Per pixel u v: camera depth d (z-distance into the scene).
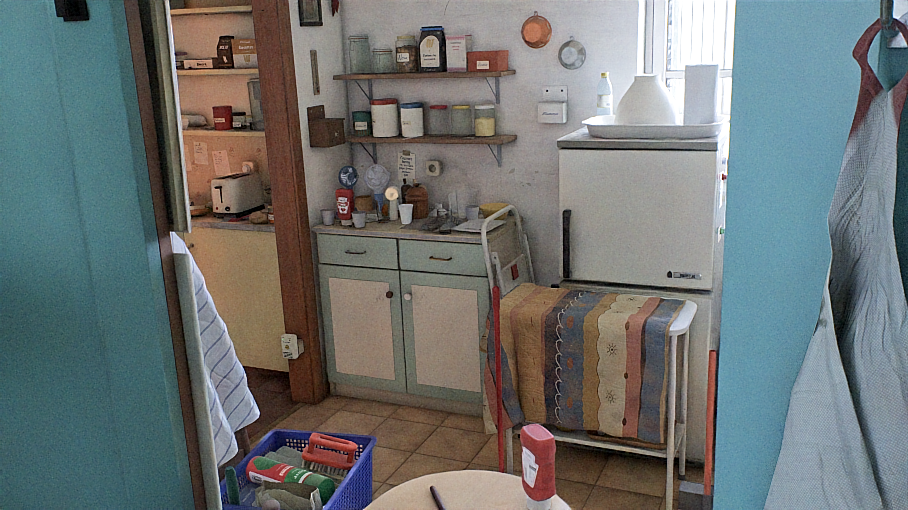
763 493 0.647
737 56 0.583
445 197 4.066
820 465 0.526
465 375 3.766
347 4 4.009
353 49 4.058
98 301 0.979
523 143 3.835
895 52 0.524
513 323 2.998
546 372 3.005
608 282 3.281
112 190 0.925
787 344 0.607
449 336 3.747
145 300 0.948
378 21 3.968
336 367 4.047
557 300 3.108
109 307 0.974
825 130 0.557
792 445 0.543
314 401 4.048
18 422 1.107
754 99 0.583
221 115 4.233
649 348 2.813
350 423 3.834
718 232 3.132
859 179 0.514
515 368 3.060
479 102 3.870
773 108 0.576
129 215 0.924
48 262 1.007
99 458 1.062
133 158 0.902
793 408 0.545
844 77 0.542
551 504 1.717
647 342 2.809
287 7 3.611
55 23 0.895
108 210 0.935
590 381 2.936
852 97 0.542
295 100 3.710
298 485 1.981
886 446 0.514
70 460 1.085
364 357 3.965
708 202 2.993
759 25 0.569
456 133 3.956
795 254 0.588
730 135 0.599
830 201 0.565
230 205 4.122
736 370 0.638
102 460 1.061
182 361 0.993
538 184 3.858
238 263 4.103
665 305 3.004
